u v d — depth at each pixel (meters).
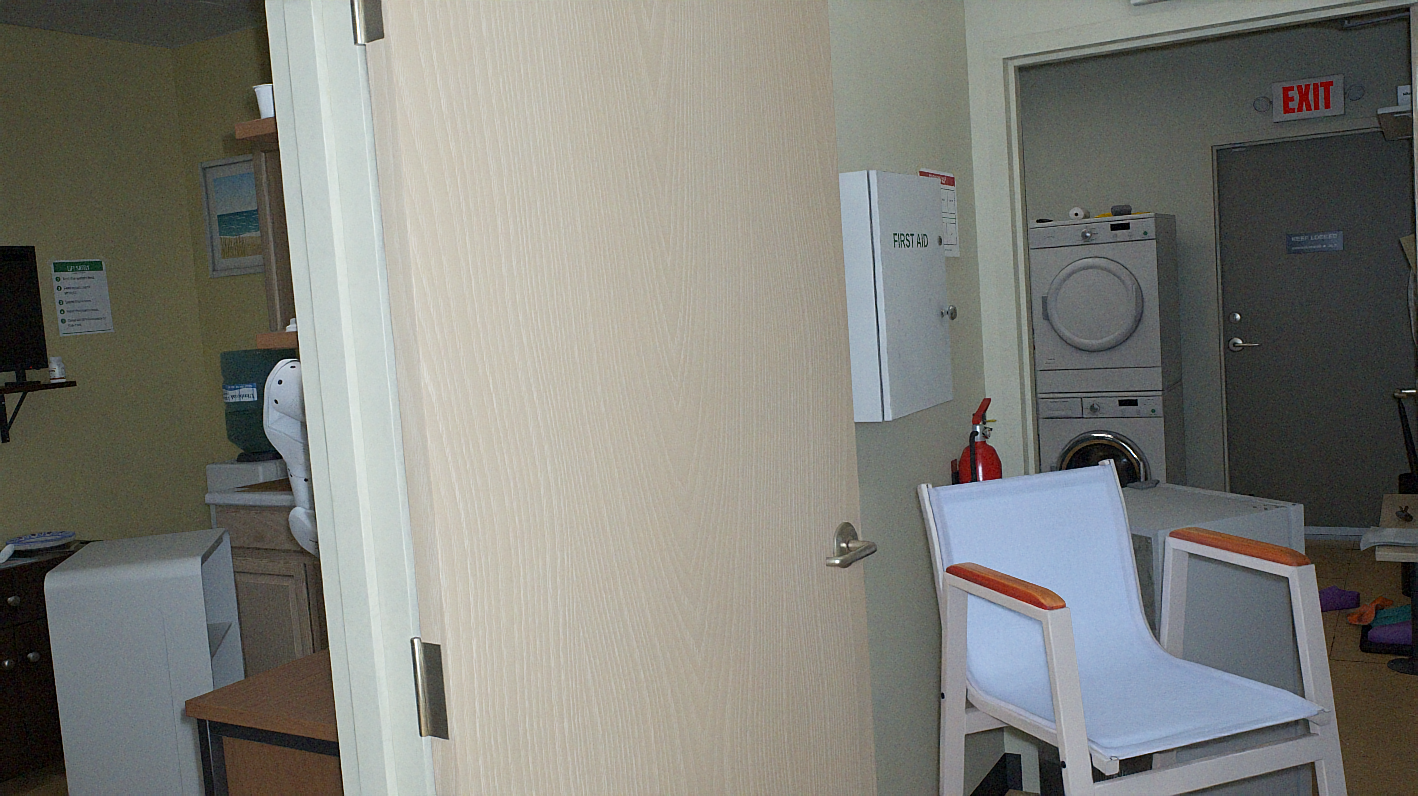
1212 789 2.871
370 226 1.413
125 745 3.147
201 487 5.005
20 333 4.228
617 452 1.671
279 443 2.321
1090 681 2.121
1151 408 5.869
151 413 4.815
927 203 2.658
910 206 2.568
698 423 1.824
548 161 1.567
